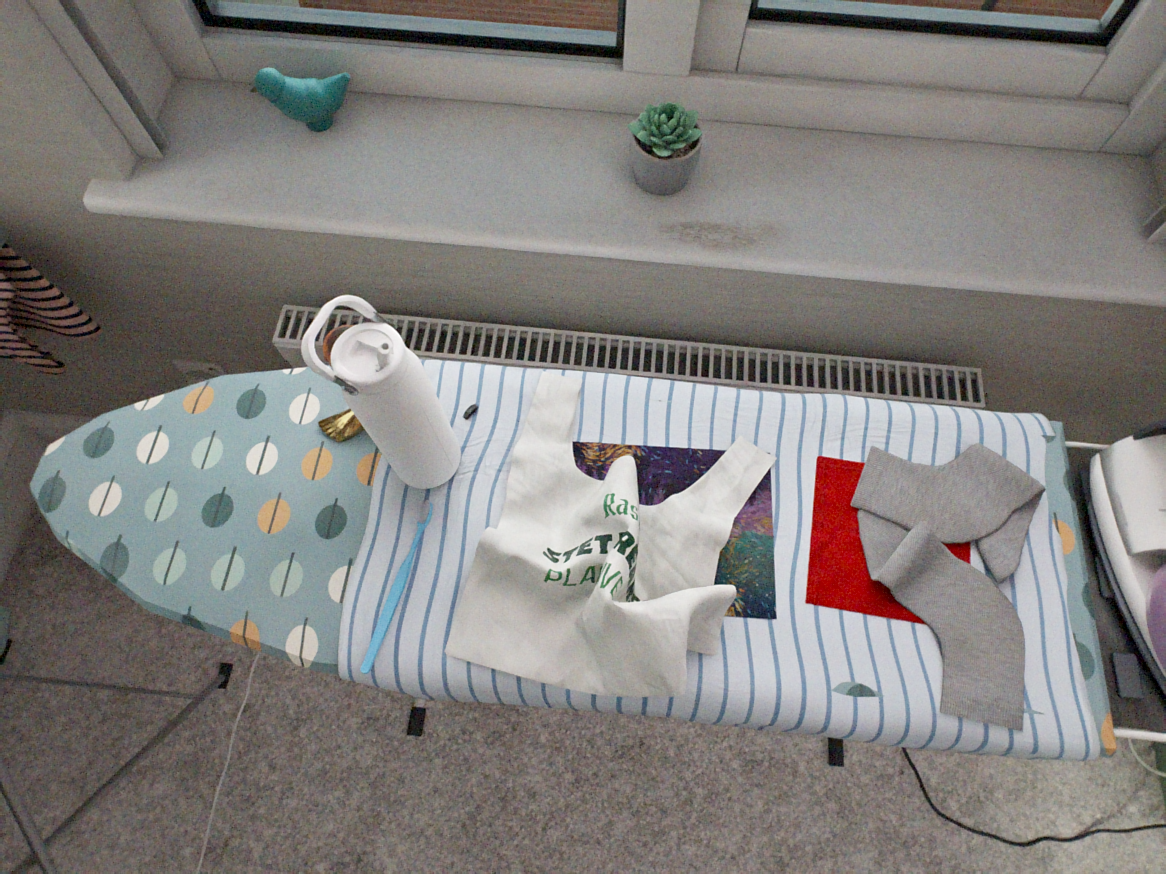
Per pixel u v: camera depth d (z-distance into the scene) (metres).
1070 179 0.949
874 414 0.868
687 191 0.937
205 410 0.866
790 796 1.522
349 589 0.782
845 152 0.965
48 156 0.910
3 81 0.809
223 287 1.133
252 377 0.891
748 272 0.974
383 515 0.815
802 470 0.840
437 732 1.566
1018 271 0.892
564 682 0.748
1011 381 1.148
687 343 1.080
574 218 0.919
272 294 1.137
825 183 0.944
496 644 0.751
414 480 0.797
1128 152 0.961
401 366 0.633
